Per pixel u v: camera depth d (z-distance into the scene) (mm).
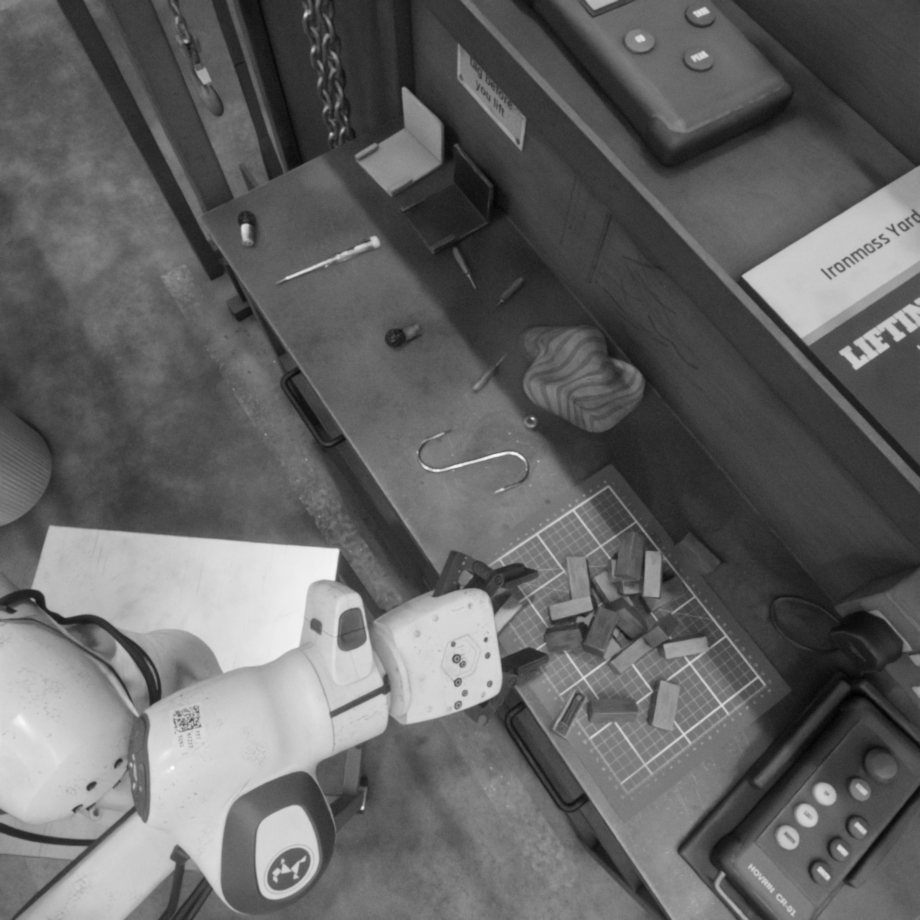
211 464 1719
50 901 517
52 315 1851
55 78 2127
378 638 577
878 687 722
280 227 900
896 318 368
